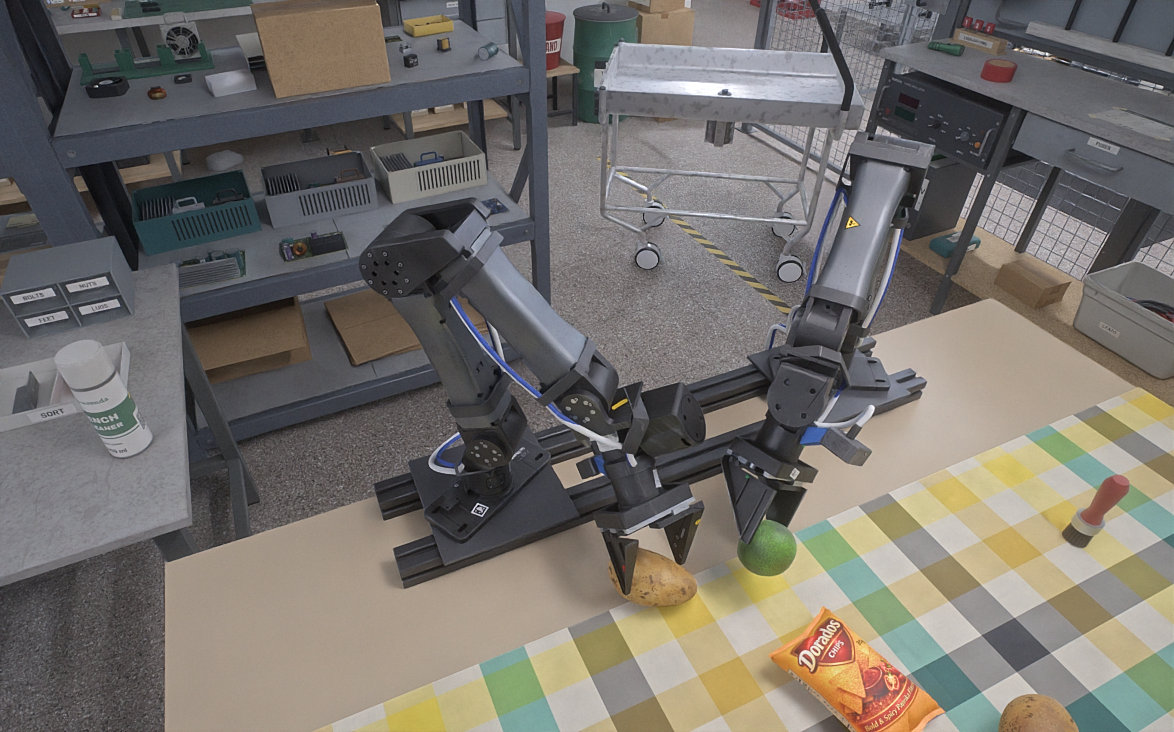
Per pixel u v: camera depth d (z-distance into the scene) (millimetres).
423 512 981
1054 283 2407
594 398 746
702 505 818
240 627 846
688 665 808
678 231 3249
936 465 1044
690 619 853
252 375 2238
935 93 2454
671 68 2916
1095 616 852
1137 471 1033
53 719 1553
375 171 2309
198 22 3551
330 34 1599
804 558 919
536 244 2139
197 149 4029
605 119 2521
